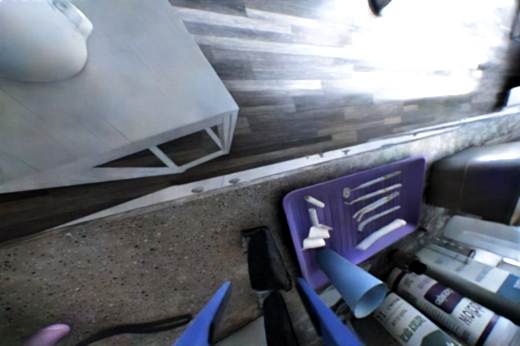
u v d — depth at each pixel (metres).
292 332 0.128
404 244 0.318
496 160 0.212
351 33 1.128
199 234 0.132
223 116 0.236
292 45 0.973
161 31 0.173
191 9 0.736
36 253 0.093
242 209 0.143
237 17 0.819
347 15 1.080
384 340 0.266
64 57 0.141
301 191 0.140
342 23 1.079
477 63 2.013
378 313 0.256
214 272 0.147
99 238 0.104
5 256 0.088
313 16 0.984
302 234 0.181
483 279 0.269
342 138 1.345
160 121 0.193
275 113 1.036
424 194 0.299
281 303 0.145
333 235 0.206
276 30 0.914
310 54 1.037
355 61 1.204
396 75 1.434
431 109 1.824
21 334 0.099
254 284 0.088
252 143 1.021
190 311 0.147
